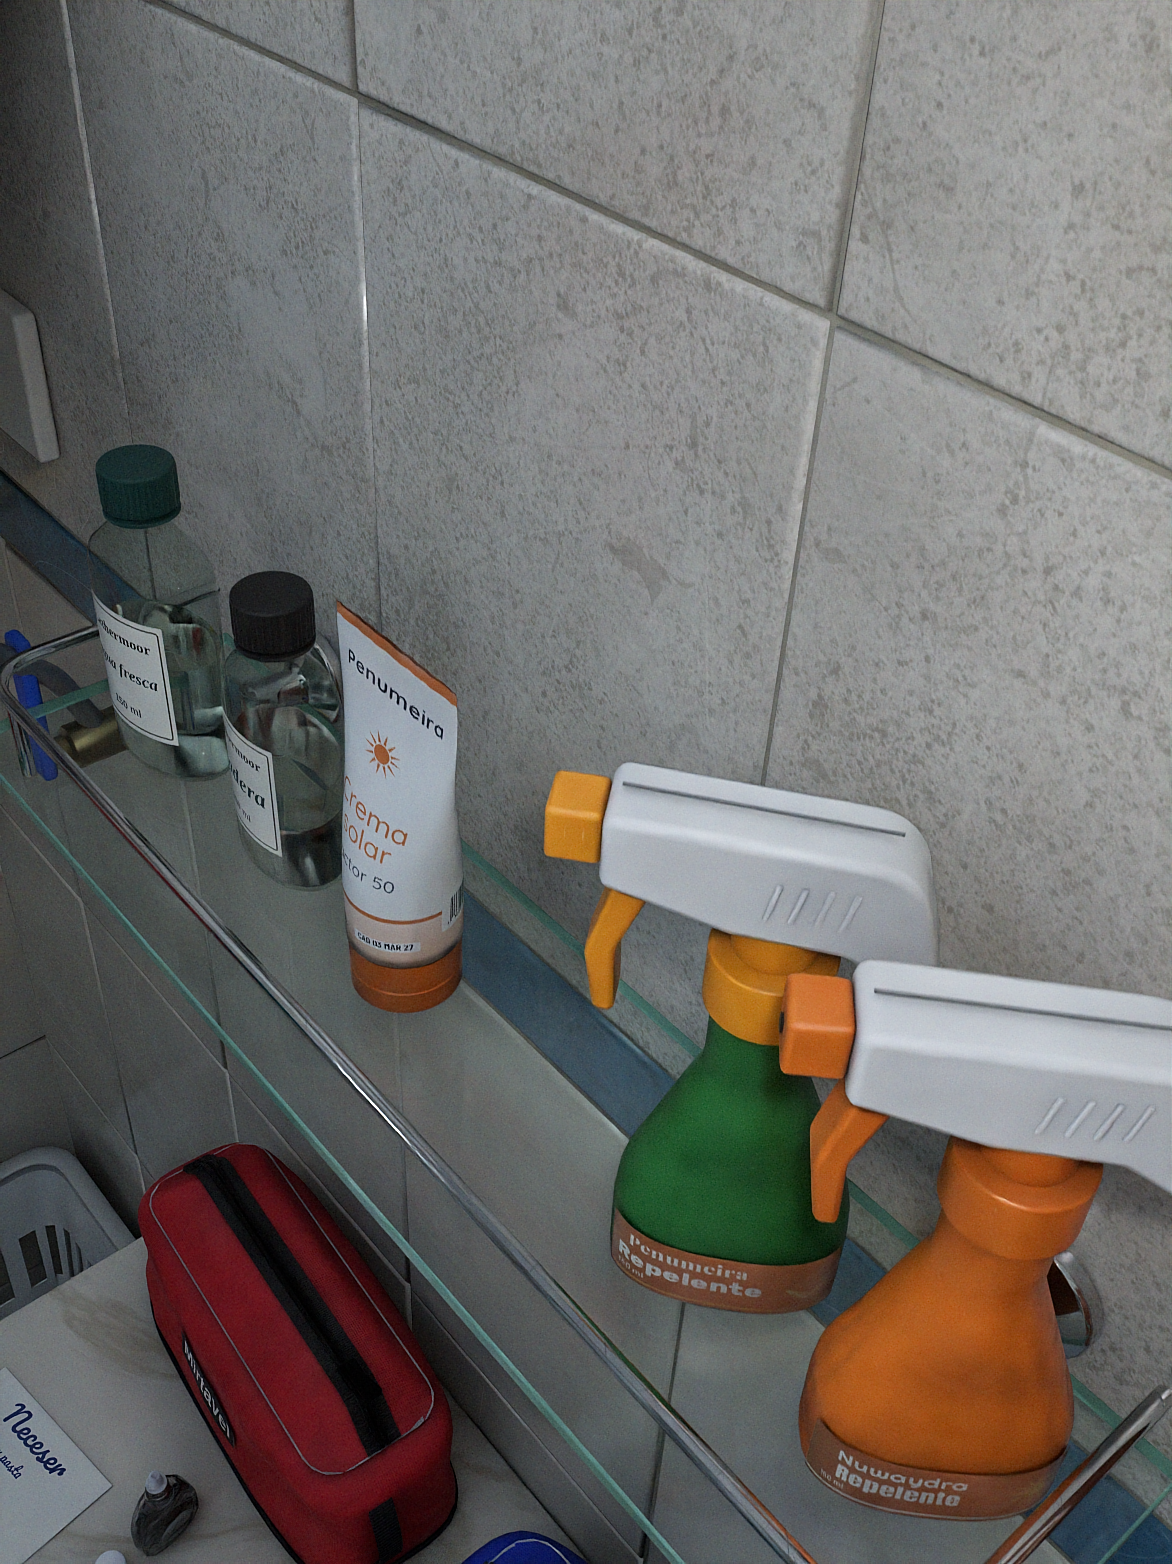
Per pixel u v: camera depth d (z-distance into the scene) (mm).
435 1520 851
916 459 380
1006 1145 331
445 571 570
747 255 396
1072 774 381
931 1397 386
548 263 457
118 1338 954
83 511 831
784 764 464
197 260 623
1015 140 326
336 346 568
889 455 386
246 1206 879
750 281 402
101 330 721
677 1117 429
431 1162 455
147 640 588
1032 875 404
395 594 605
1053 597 364
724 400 423
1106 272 322
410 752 481
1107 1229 435
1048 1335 380
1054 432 347
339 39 493
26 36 662
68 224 703
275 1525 854
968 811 413
